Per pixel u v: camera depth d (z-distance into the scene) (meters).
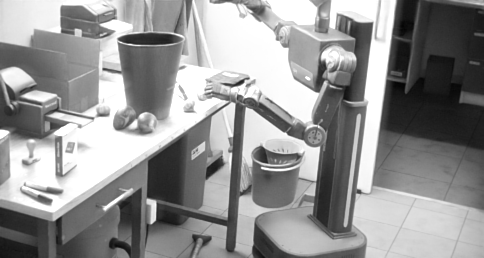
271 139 4.691
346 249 3.605
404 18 7.055
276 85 4.785
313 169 4.851
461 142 5.698
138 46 2.992
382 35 4.451
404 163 5.264
